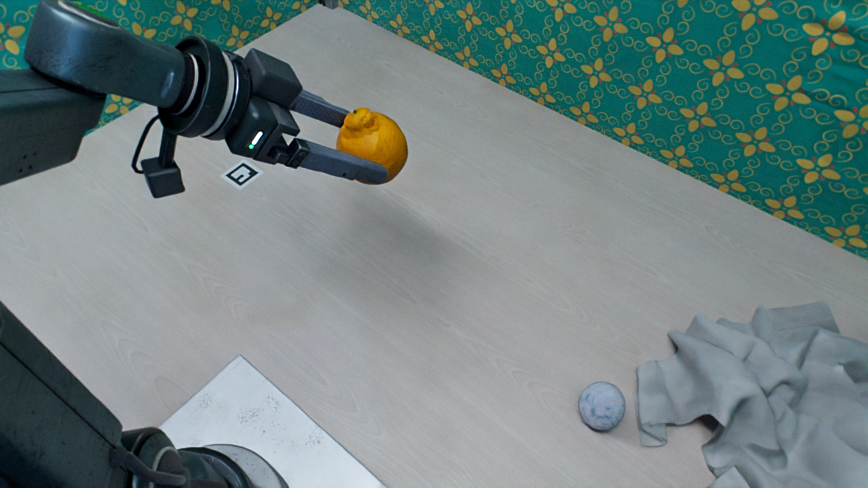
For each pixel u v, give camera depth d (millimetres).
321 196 757
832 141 632
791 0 568
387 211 742
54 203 745
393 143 498
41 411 229
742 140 701
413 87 904
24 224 722
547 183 776
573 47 771
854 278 683
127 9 779
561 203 753
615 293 666
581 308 653
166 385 591
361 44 976
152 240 709
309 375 599
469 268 687
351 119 482
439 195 760
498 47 860
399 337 628
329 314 645
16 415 214
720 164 743
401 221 732
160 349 617
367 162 472
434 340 626
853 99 591
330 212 740
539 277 679
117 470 293
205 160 797
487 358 613
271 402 567
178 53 352
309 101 483
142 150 808
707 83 681
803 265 694
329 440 544
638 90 749
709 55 657
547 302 658
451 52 934
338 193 761
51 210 737
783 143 670
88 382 593
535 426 568
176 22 846
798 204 709
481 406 580
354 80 914
